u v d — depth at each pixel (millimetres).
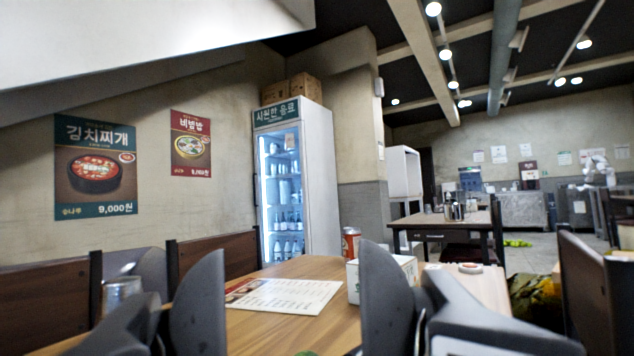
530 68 4276
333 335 454
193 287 61
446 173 6822
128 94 1860
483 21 2869
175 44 1209
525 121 6033
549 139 5807
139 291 437
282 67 3426
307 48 3317
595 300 370
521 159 6045
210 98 2439
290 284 732
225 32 1468
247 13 1633
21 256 1364
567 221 5256
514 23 2626
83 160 1612
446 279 63
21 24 795
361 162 2897
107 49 979
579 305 468
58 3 872
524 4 2684
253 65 2969
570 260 497
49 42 844
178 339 56
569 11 2919
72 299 594
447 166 6816
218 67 2551
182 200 2120
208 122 2393
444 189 6459
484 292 601
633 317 293
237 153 2650
